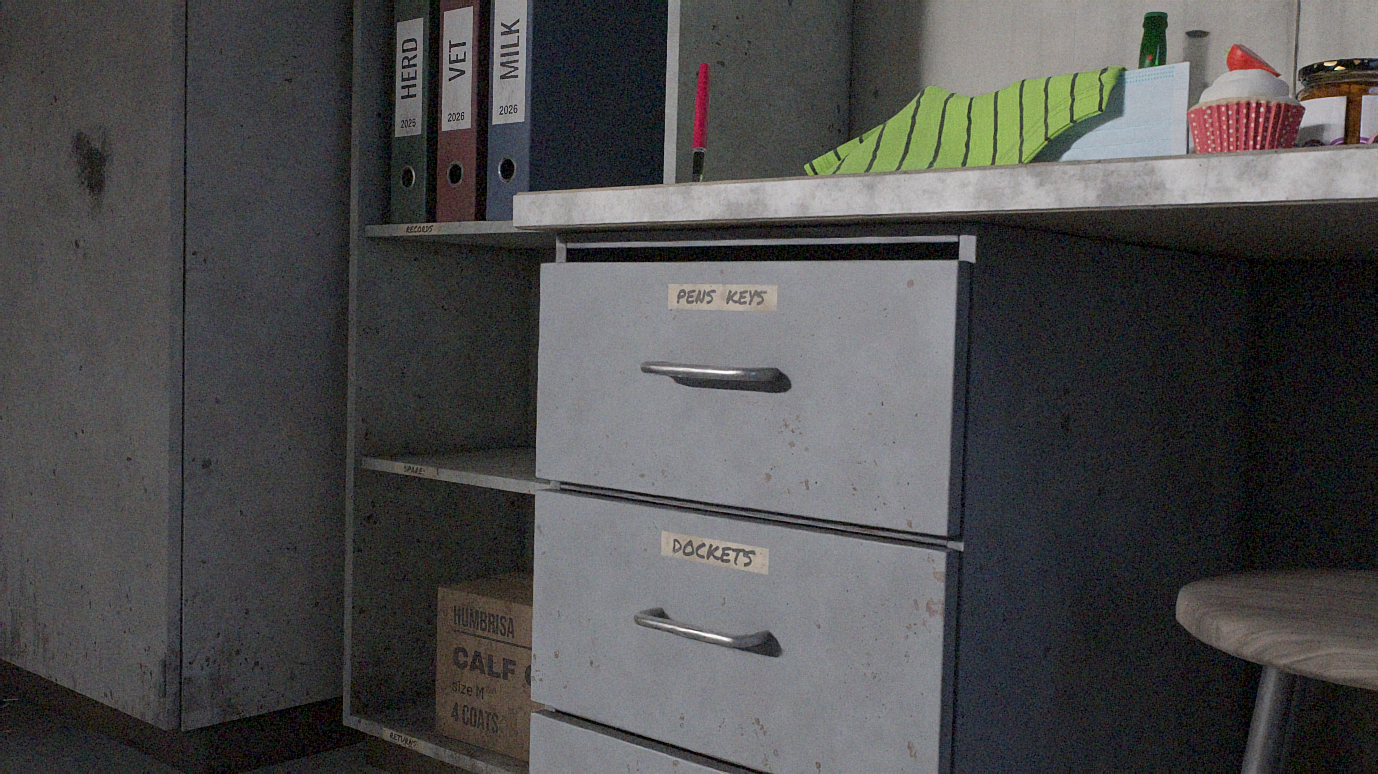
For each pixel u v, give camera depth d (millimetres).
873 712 982
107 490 1887
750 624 1055
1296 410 1341
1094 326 1089
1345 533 1314
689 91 1504
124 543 1858
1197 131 870
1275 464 1356
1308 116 1150
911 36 1676
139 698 1841
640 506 1129
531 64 1659
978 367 954
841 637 999
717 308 1069
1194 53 1449
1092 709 1129
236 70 1814
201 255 1792
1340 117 1128
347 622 1915
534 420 2127
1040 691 1055
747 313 1050
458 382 2028
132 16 1810
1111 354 1116
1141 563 1187
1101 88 1120
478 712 1788
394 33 1852
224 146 1808
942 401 939
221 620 1845
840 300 993
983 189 890
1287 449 1348
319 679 1968
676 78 1490
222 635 1847
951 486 939
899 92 1689
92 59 1887
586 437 1168
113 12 1844
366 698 1936
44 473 2015
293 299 1899
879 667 978
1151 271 1167
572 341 1177
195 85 1772
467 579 2063
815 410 1010
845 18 1716
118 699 1880
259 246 1855
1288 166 765
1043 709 1061
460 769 1807
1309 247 1131
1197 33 1447
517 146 1677
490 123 1708
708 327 1076
